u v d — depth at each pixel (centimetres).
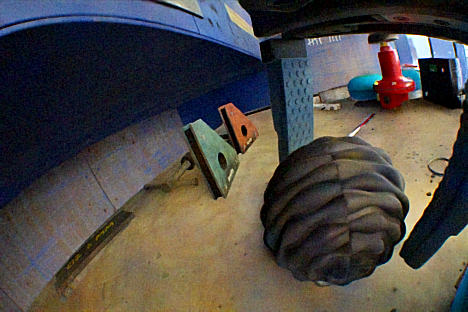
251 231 11.3
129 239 14.4
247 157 24.6
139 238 14.2
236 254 9.7
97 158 36.5
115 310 6.0
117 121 27.3
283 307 5.5
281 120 7.7
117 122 28.4
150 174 53.7
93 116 14.6
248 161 23.2
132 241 14.0
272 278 7.3
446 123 10.0
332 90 37.2
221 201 16.3
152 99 26.1
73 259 10.2
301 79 6.9
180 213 16.7
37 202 17.2
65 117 9.0
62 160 24.4
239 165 23.0
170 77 18.1
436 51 100.0
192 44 11.1
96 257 11.6
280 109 7.4
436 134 10.0
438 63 10.9
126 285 8.4
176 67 15.3
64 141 14.4
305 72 6.8
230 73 36.1
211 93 64.8
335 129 22.1
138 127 52.2
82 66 5.4
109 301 6.7
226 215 14.0
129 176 45.8
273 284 7.0
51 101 5.5
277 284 6.9
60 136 11.7
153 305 6.8
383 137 14.9
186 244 11.9
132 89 14.7
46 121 6.7
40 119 5.7
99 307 5.9
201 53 14.3
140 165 50.6
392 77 16.9
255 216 12.7
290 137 7.8
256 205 13.9
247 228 11.7
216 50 15.2
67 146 17.8
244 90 60.6
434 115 12.7
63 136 12.6
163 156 61.0
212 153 16.4
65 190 25.7
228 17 17.9
